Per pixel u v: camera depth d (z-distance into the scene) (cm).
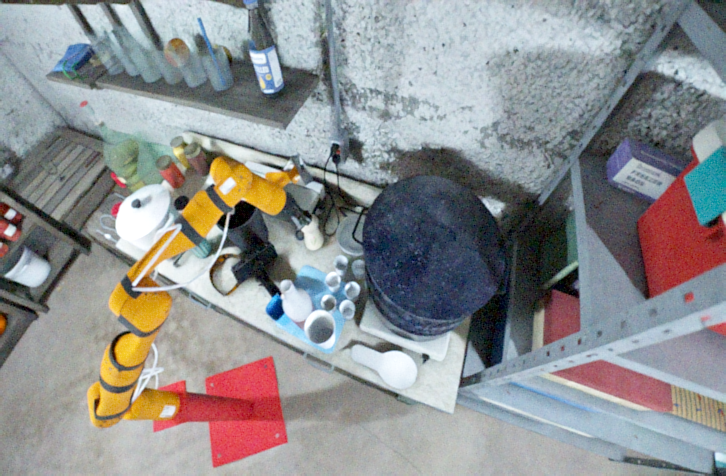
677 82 43.8
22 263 158.4
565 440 130.7
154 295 49.4
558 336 63.1
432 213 65.2
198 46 84.7
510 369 66.2
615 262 46.6
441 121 74.4
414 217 64.8
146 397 74.0
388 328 77.3
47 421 140.9
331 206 110.8
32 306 164.2
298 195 102.8
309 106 88.0
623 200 53.6
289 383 157.8
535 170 73.0
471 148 76.6
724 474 78.8
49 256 185.3
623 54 45.3
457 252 60.4
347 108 83.2
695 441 57.5
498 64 57.3
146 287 49.1
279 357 164.9
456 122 72.7
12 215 154.4
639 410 61.6
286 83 73.4
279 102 69.2
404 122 79.3
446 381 80.4
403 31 60.2
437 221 64.0
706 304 23.2
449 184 71.4
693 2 31.3
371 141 90.3
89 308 177.7
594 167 58.2
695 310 24.3
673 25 38.4
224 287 95.3
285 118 66.0
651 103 48.6
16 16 103.8
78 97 145.1
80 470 130.0
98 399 60.2
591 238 49.1
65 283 186.4
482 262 59.5
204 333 171.2
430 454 139.4
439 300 56.4
